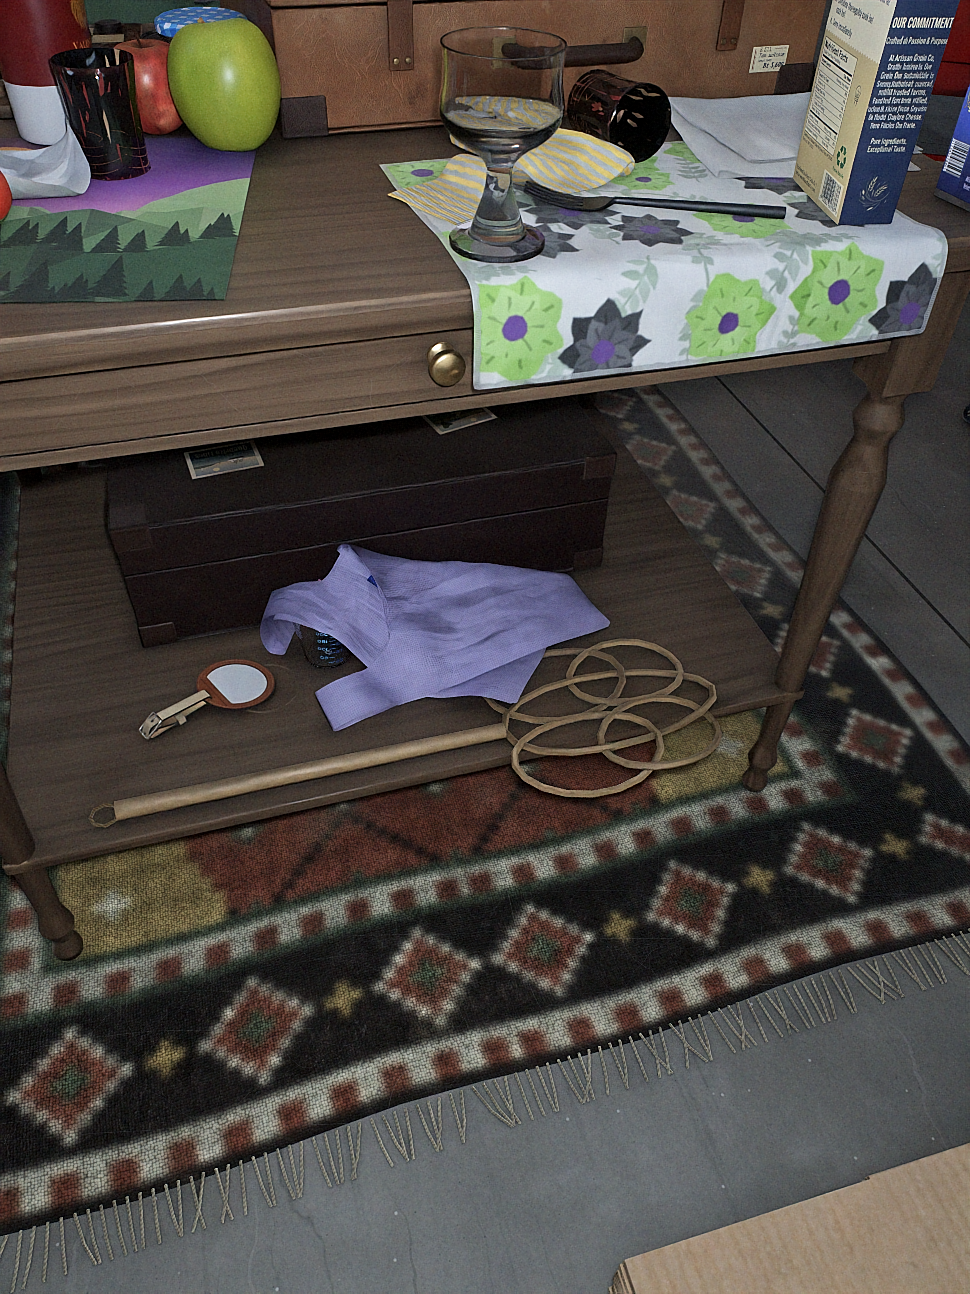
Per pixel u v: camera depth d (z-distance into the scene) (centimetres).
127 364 64.0
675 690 118.7
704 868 123.7
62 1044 105.5
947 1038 109.2
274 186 80.4
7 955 112.7
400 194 79.1
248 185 80.1
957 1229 86.1
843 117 74.6
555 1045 107.3
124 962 112.5
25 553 133.9
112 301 64.6
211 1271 91.3
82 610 126.0
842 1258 84.2
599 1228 94.7
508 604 122.1
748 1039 108.5
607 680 119.6
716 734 112.6
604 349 72.4
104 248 70.4
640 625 126.9
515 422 127.4
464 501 120.8
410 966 113.1
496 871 122.6
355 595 115.5
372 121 90.2
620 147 88.2
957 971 115.1
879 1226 86.1
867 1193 88.0
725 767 135.6
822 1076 105.8
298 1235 93.6
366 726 113.2
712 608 129.6
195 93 80.5
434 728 113.3
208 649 121.5
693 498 181.2
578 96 87.4
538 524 126.8
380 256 71.1
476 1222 94.8
